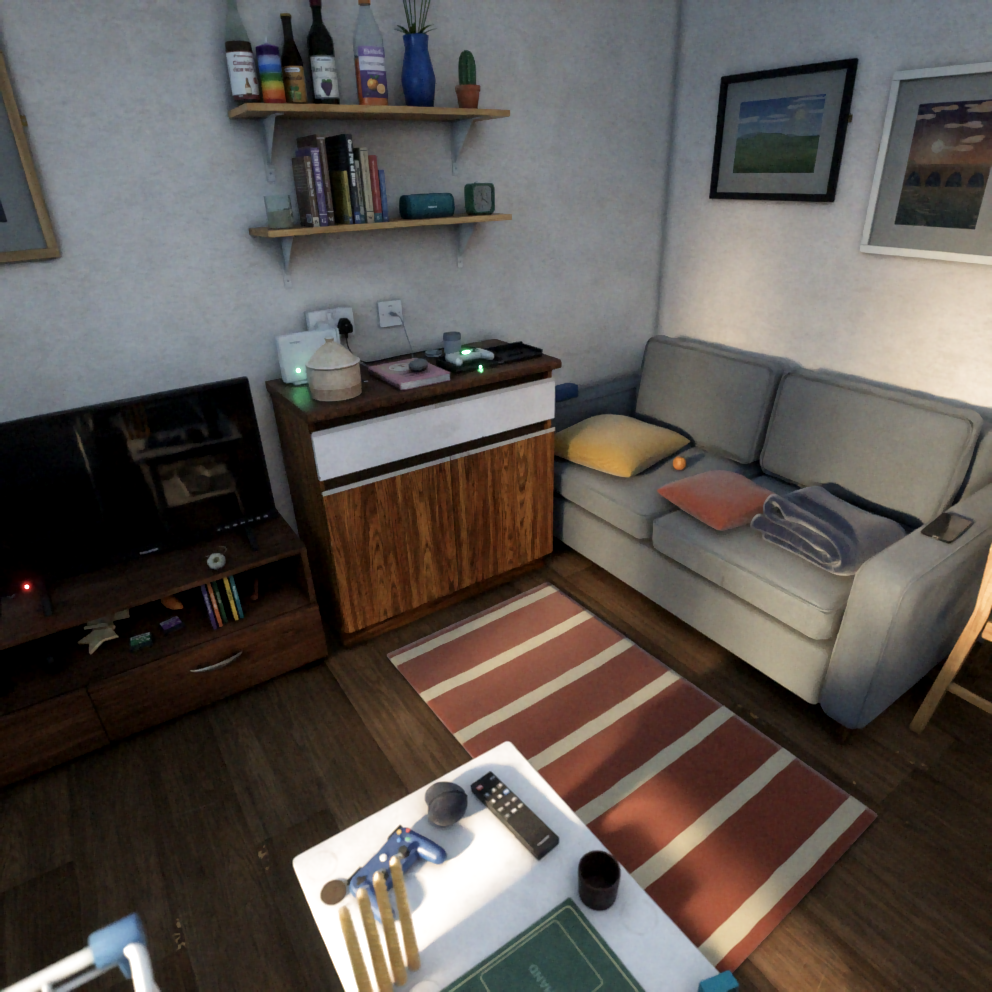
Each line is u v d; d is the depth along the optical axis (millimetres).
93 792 1647
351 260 2010
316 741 1797
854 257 2092
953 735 1744
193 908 1373
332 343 1760
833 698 1632
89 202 1571
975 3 1619
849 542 1642
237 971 1256
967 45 1663
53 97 1452
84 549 1646
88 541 1645
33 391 1654
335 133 1840
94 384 1731
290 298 1947
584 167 2369
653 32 2314
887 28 1809
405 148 1971
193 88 1603
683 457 2419
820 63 1977
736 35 2196
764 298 2414
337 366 1737
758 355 2508
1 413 1630
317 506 1904
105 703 1680
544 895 980
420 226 2096
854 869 1414
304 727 1844
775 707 1866
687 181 2547
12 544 1544
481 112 1863
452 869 1022
